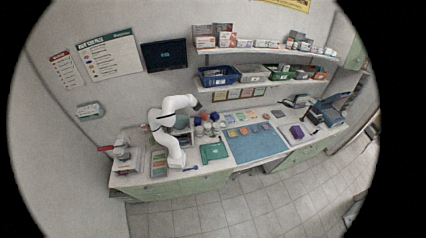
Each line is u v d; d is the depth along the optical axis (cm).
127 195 112.7
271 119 121.3
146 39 69.8
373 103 80.8
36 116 56.0
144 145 105.4
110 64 74.6
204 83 78.8
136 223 128.2
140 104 105.4
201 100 115.3
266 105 137.5
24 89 45.8
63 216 51.8
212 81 78.7
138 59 77.2
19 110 41.0
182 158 88.0
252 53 88.7
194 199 149.5
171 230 123.9
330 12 59.4
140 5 54.6
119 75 82.0
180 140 93.2
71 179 75.5
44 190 46.6
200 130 102.8
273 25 73.0
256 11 65.4
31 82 52.5
